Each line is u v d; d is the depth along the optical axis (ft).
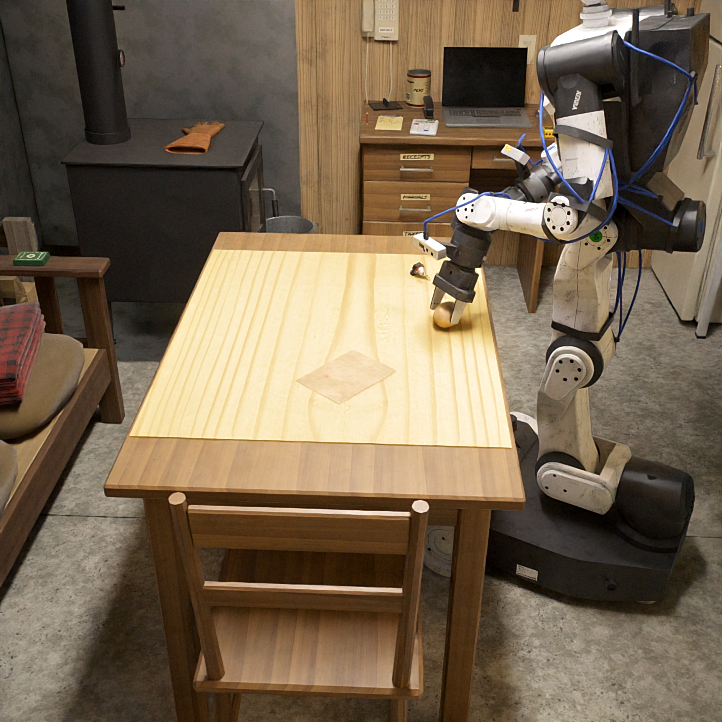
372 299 7.153
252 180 10.755
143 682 6.897
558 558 7.401
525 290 12.548
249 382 6.063
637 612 7.564
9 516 7.076
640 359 11.198
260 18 11.756
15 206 12.540
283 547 4.412
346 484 5.143
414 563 4.419
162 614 5.882
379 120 11.473
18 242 10.219
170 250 10.574
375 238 8.247
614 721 6.636
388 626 5.473
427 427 5.626
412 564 4.430
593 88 5.434
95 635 7.293
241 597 4.671
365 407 5.814
